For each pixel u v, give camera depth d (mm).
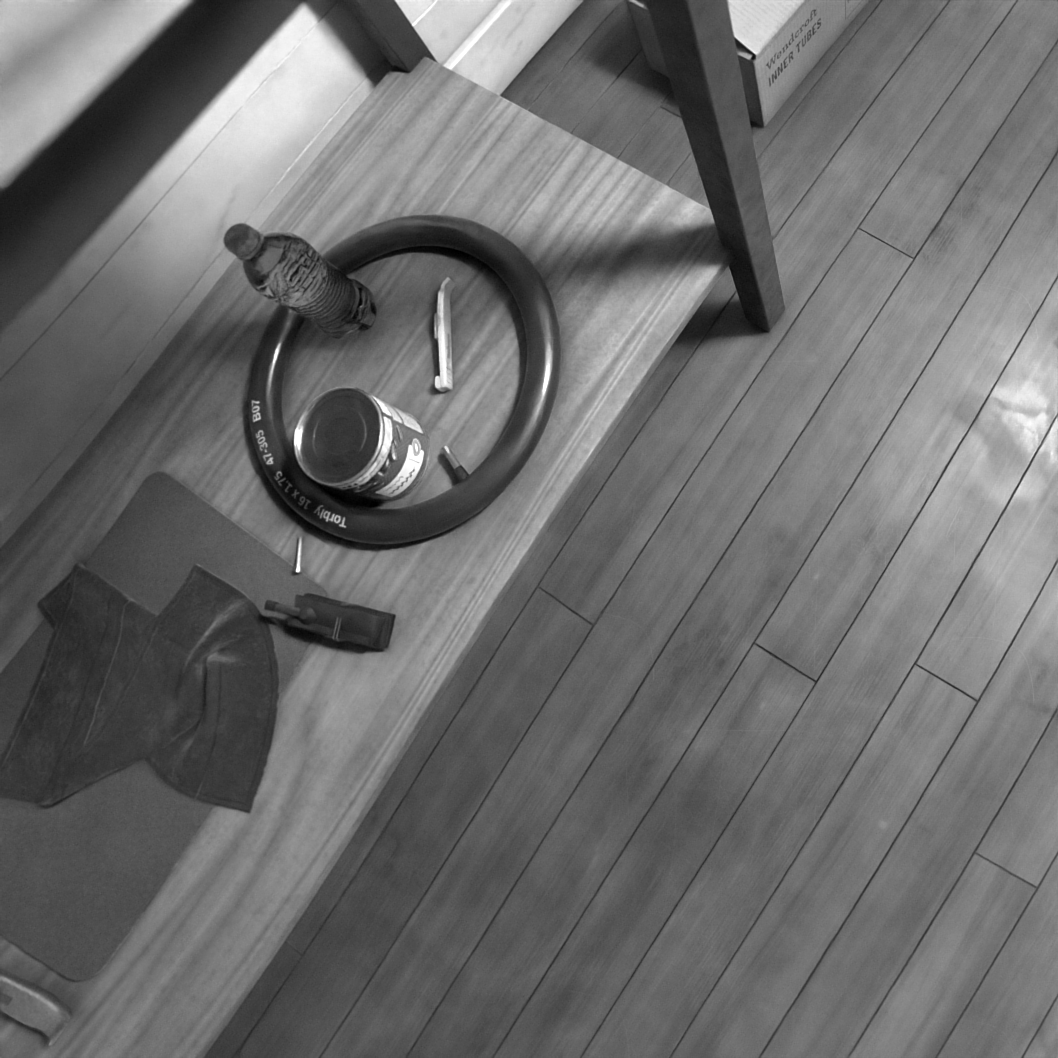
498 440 818
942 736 957
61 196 236
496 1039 859
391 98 923
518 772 938
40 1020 664
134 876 701
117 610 751
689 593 996
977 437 1048
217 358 839
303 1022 859
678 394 1059
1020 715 963
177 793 720
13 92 180
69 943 687
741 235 813
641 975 881
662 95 1172
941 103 1171
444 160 900
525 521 798
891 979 884
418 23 970
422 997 868
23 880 700
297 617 739
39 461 804
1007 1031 869
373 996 867
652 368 847
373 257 856
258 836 715
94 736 720
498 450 786
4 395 742
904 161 1150
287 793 726
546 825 923
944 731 958
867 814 933
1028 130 1161
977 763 949
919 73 1184
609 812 929
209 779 721
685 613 991
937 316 1088
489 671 968
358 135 910
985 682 973
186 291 866
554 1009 869
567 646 978
